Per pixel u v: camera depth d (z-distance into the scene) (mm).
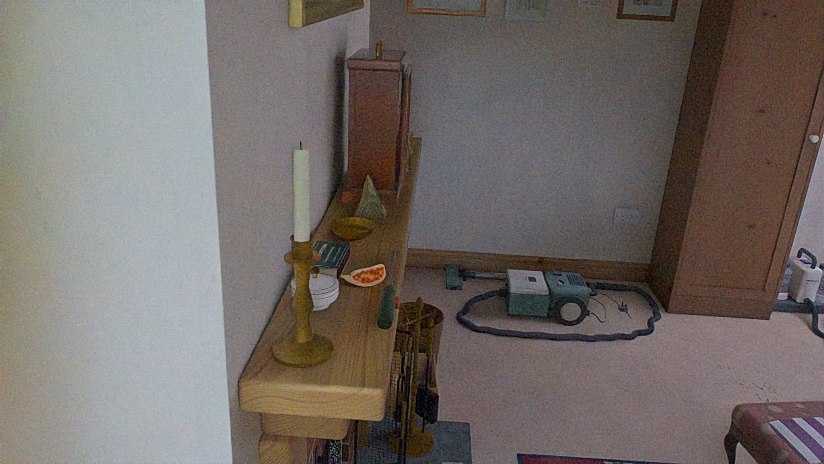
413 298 3586
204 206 707
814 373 3062
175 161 691
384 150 1460
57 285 752
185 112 671
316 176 1300
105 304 757
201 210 709
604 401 2772
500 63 3540
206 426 812
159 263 735
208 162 689
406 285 3735
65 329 772
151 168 695
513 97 3600
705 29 3281
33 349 785
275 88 927
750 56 3067
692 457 2463
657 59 3489
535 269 3939
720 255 3426
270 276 969
